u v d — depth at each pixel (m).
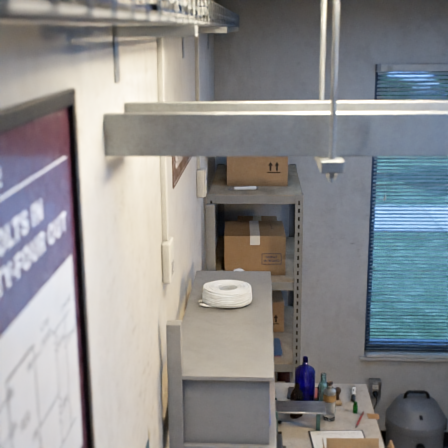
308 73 4.213
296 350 3.676
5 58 0.814
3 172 0.797
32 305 0.900
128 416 1.574
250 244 3.663
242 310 2.522
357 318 4.546
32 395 0.902
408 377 4.618
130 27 1.385
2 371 0.797
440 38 4.124
